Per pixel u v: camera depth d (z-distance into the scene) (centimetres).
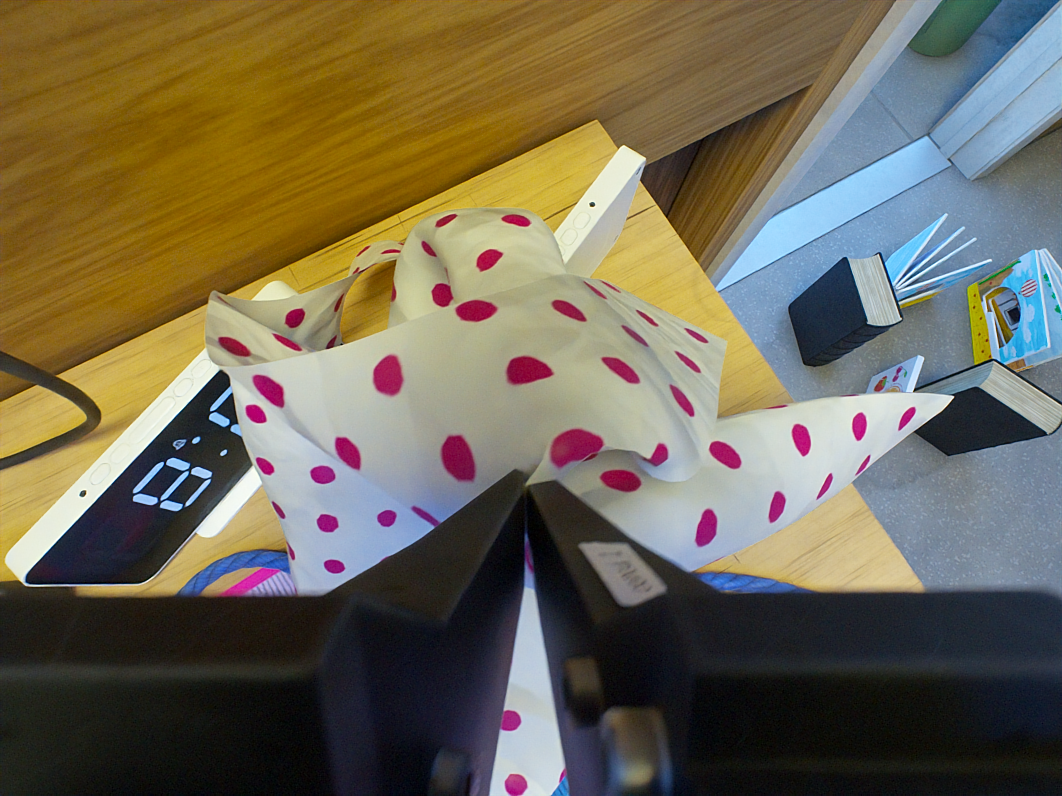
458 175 36.4
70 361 33.1
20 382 32.5
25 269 26.1
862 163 142.6
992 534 119.4
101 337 32.7
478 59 28.9
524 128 35.6
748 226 75.1
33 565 22.3
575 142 37.3
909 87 148.7
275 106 25.3
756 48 41.1
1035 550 118.6
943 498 121.2
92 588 29.9
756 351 33.7
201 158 25.7
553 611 7.7
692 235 81.5
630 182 27.8
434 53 27.2
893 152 143.7
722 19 36.1
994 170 142.5
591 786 5.8
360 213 34.7
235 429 28.2
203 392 24.8
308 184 30.5
